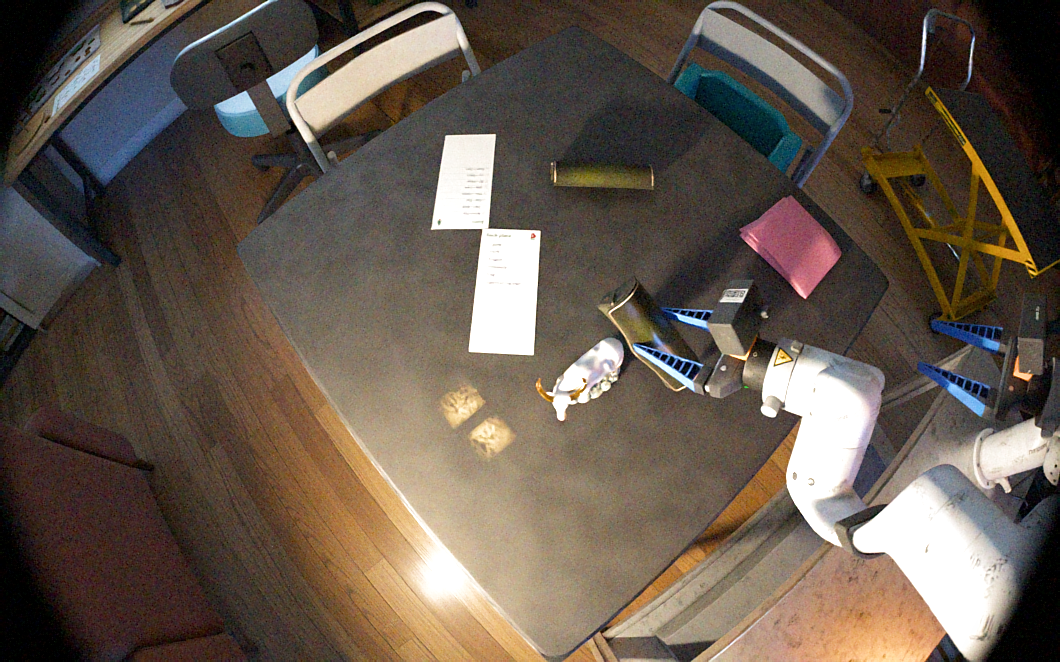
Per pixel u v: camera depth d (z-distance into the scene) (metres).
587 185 0.793
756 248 0.778
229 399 1.445
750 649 0.599
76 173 1.629
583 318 0.746
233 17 1.787
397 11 2.129
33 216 1.172
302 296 0.767
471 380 0.716
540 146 0.862
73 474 0.827
